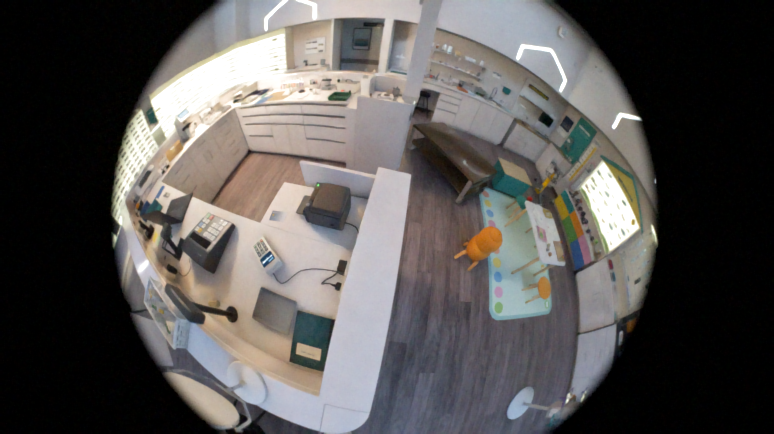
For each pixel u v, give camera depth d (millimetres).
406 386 983
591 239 1547
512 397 790
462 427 655
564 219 2202
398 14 1613
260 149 2104
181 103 1369
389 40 2101
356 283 423
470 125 3120
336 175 761
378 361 319
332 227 698
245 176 1935
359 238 493
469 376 1029
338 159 2127
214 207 680
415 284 1522
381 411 815
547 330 1241
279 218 718
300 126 1750
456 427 667
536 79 2006
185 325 198
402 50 2486
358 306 392
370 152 1757
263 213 1685
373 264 457
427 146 2457
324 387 259
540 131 2859
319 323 507
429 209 2012
